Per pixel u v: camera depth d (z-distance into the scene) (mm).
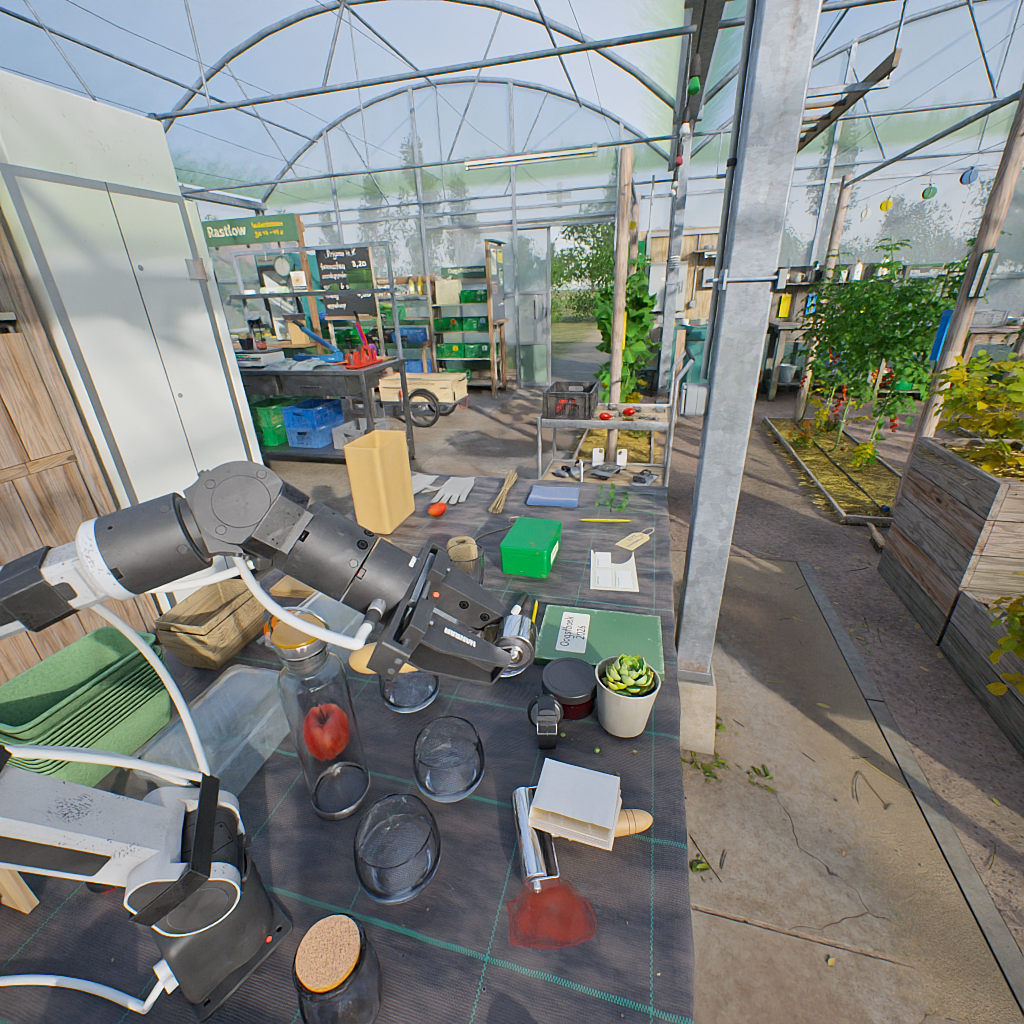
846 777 1465
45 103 1614
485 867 545
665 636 890
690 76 1721
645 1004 436
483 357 6962
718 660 1937
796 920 1143
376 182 6778
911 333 2814
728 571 2527
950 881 1204
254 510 332
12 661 1639
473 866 547
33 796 361
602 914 500
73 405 1756
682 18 2832
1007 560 1770
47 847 354
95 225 1767
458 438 5016
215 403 2315
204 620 908
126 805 410
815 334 4192
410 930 494
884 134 5276
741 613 2203
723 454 1213
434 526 1347
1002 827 1315
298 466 4373
